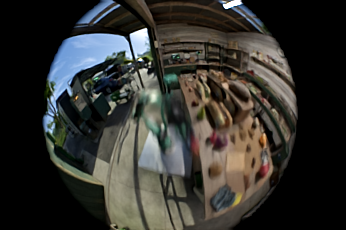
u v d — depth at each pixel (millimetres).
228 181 214
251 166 196
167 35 1691
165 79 466
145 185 784
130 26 1128
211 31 1380
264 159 150
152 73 5331
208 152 381
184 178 831
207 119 562
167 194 671
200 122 551
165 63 2118
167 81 458
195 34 1603
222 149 367
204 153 383
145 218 299
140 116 415
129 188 713
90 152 1158
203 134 475
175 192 685
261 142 236
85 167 760
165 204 542
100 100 1826
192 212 379
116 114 2220
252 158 228
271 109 471
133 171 956
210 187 229
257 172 134
